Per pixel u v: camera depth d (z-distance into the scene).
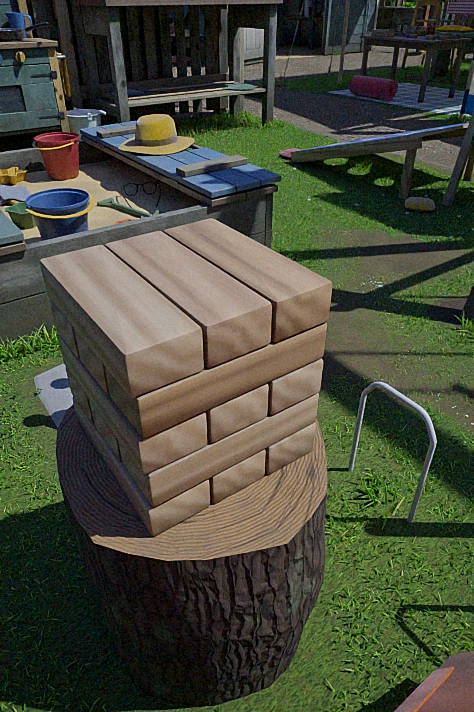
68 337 0.533
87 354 0.493
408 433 1.123
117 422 0.474
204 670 0.622
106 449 0.559
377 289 1.668
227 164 1.708
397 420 1.157
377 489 0.989
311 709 0.691
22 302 1.360
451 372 1.295
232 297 0.458
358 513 0.951
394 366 1.324
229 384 0.467
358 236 2.031
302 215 2.224
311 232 2.066
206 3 3.001
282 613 0.585
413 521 0.936
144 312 0.436
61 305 0.507
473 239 1.999
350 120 3.874
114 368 0.420
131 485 0.516
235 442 0.515
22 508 0.962
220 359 0.445
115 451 0.534
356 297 1.625
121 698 0.702
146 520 0.509
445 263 1.827
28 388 1.254
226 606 0.538
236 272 0.498
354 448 0.997
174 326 0.418
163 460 0.467
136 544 0.510
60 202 1.510
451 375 1.293
